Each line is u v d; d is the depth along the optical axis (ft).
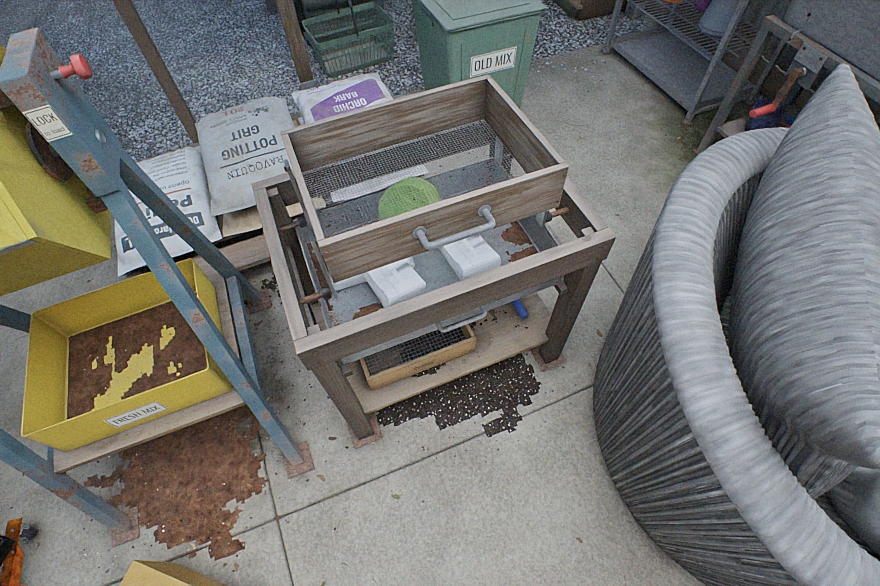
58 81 2.051
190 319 3.021
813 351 2.012
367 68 8.084
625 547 3.934
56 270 2.422
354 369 4.454
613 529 4.018
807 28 4.679
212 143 5.312
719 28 6.401
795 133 2.913
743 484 2.154
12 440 3.153
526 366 4.900
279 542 4.046
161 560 3.976
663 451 2.803
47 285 5.696
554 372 4.854
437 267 3.908
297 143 3.119
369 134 3.295
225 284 4.371
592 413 4.601
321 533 4.081
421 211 2.601
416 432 4.560
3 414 4.760
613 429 3.759
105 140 2.341
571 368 4.871
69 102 2.097
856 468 2.323
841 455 1.799
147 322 4.130
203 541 4.058
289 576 3.904
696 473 2.473
